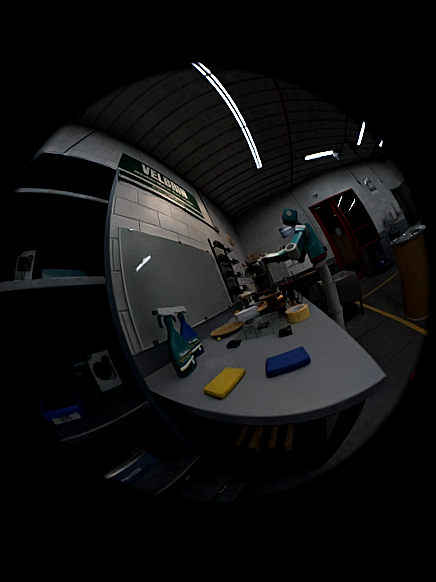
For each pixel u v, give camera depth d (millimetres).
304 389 142
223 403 198
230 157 1722
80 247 280
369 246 1511
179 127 845
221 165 1915
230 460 213
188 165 1722
